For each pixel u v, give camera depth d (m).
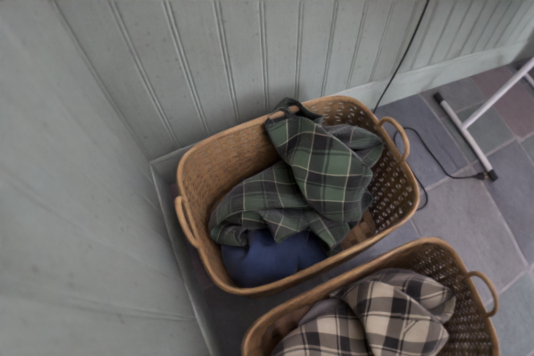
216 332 0.716
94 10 0.398
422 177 0.911
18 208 0.191
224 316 0.755
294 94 0.811
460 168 0.922
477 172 0.915
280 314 0.636
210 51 0.579
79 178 0.329
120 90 0.560
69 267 0.238
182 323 0.508
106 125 0.513
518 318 0.701
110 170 0.456
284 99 0.663
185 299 0.604
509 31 0.925
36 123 0.260
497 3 0.754
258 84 0.719
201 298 0.728
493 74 1.121
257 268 0.700
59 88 0.337
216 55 0.594
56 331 0.179
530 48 1.111
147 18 0.458
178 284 0.603
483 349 0.496
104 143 0.468
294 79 0.754
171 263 0.619
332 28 0.648
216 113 0.746
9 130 0.205
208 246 0.683
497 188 0.887
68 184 0.295
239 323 0.747
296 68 0.724
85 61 0.467
